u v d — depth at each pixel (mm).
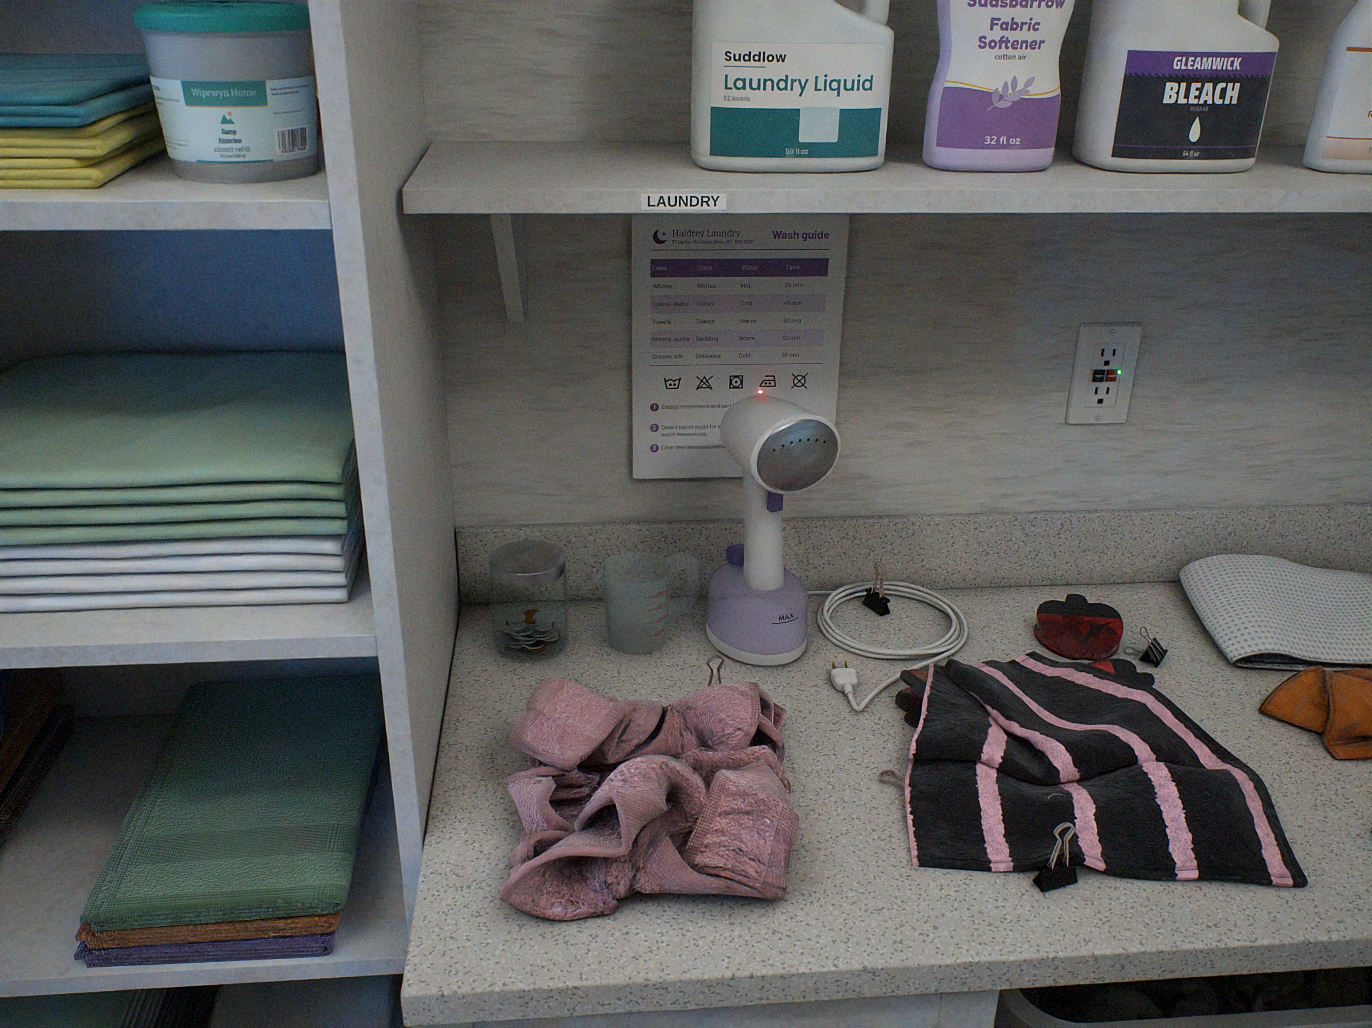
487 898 933
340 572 947
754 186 963
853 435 1322
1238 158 1050
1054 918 924
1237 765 1076
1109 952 895
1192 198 989
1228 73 1016
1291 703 1162
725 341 1253
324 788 1157
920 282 1256
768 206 959
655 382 1264
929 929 912
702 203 953
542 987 856
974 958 887
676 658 1251
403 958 1050
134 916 1012
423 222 1109
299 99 827
